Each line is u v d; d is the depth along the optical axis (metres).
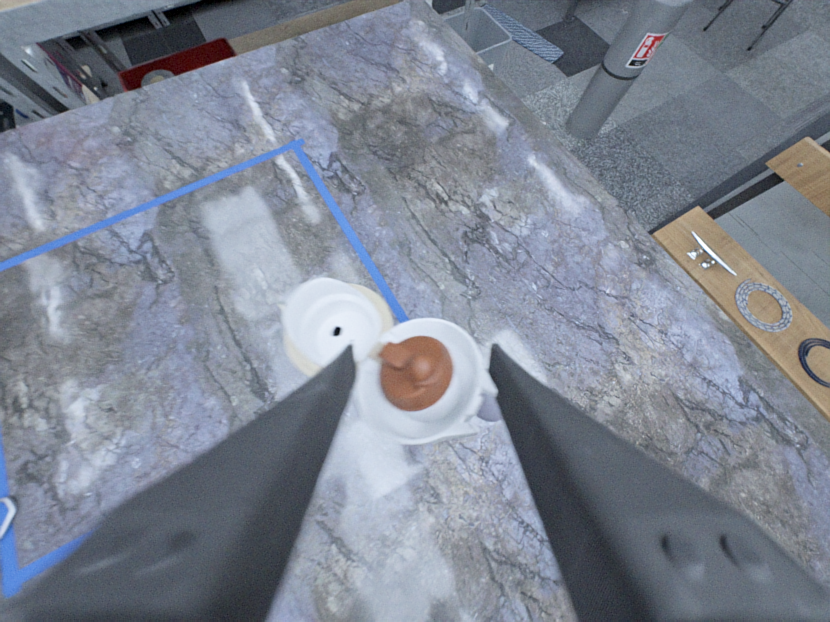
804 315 0.925
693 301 0.443
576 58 1.845
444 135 0.540
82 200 0.474
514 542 0.338
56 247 0.446
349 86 0.575
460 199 0.494
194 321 0.414
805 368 0.862
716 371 0.409
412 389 0.098
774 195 0.982
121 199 0.477
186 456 0.359
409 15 0.653
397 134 0.537
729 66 1.857
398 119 0.550
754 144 1.643
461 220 0.480
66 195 0.477
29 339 0.400
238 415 0.375
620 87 1.346
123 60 1.735
